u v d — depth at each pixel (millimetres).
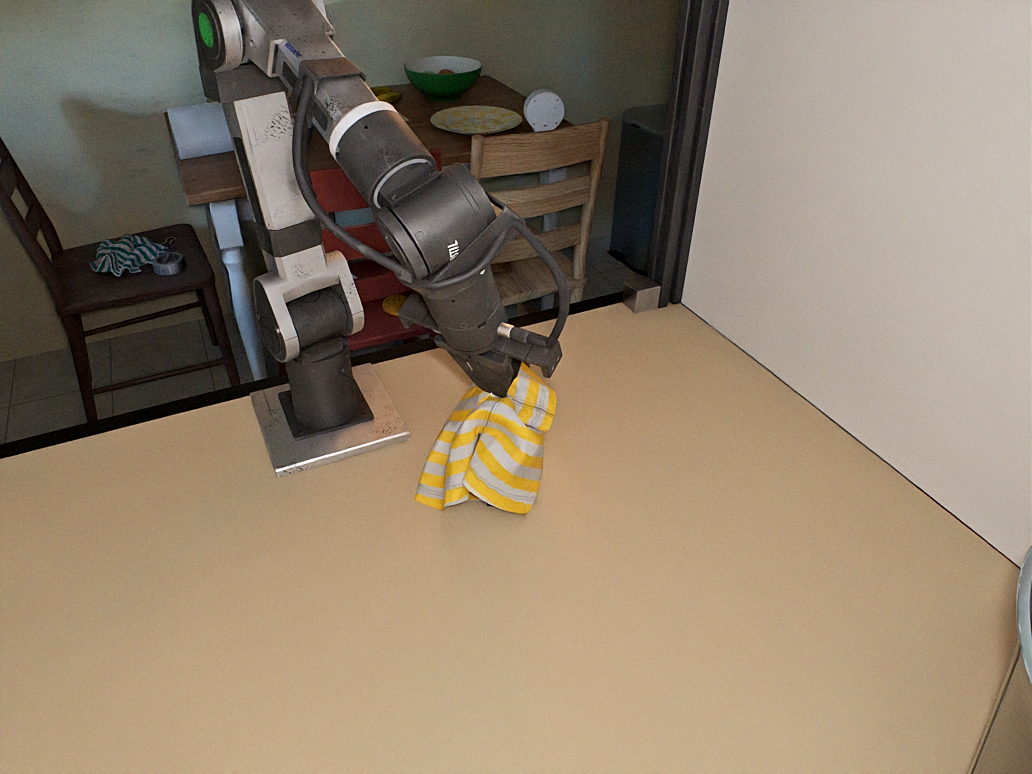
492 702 566
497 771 522
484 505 736
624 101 2949
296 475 766
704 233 981
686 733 547
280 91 636
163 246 2069
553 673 587
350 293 753
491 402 686
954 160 639
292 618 624
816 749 537
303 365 748
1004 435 661
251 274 2663
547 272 2044
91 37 2056
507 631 618
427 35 2474
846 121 732
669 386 903
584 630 620
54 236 2059
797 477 775
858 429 821
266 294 702
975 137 616
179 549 682
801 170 802
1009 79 577
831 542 702
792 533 711
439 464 757
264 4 552
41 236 2281
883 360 766
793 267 850
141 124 2238
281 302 709
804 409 870
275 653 596
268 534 699
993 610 638
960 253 657
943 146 645
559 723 552
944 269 676
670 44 2897
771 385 908
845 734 546
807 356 866
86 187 2265
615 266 3050
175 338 2562
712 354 961
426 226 492
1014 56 569
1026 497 655
